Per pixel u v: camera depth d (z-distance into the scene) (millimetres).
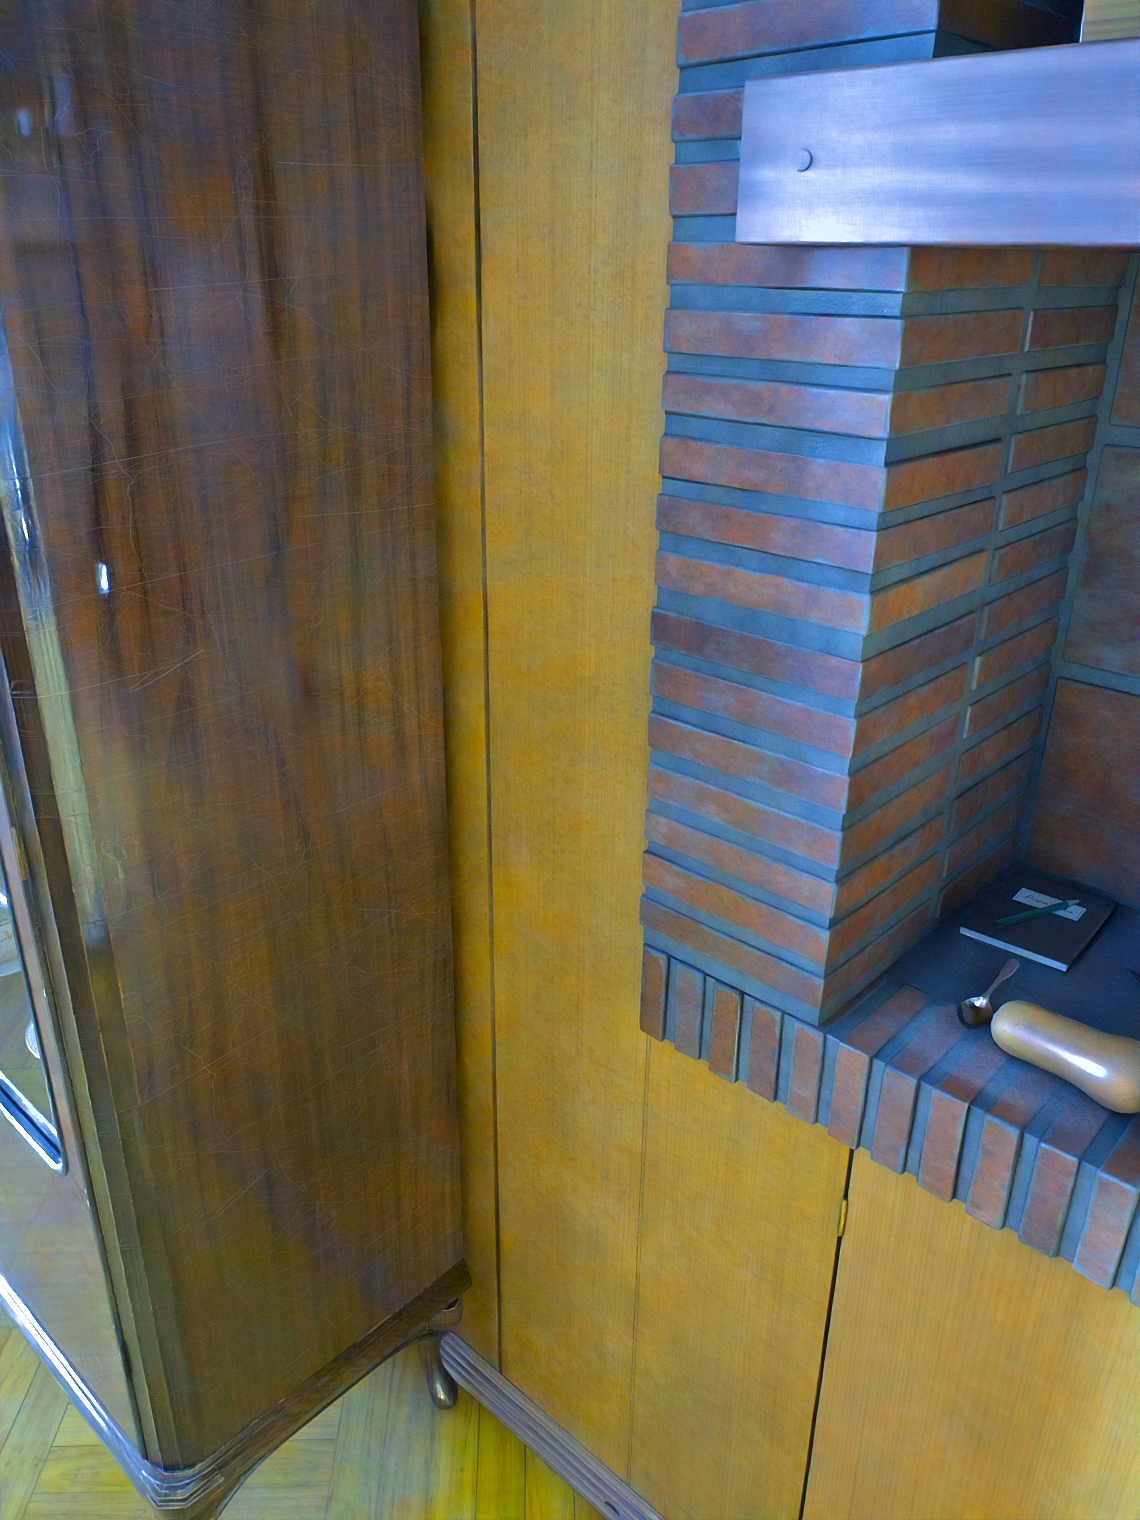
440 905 1313
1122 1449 933
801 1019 1013
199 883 1061
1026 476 1001
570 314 985
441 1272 1518
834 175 727
